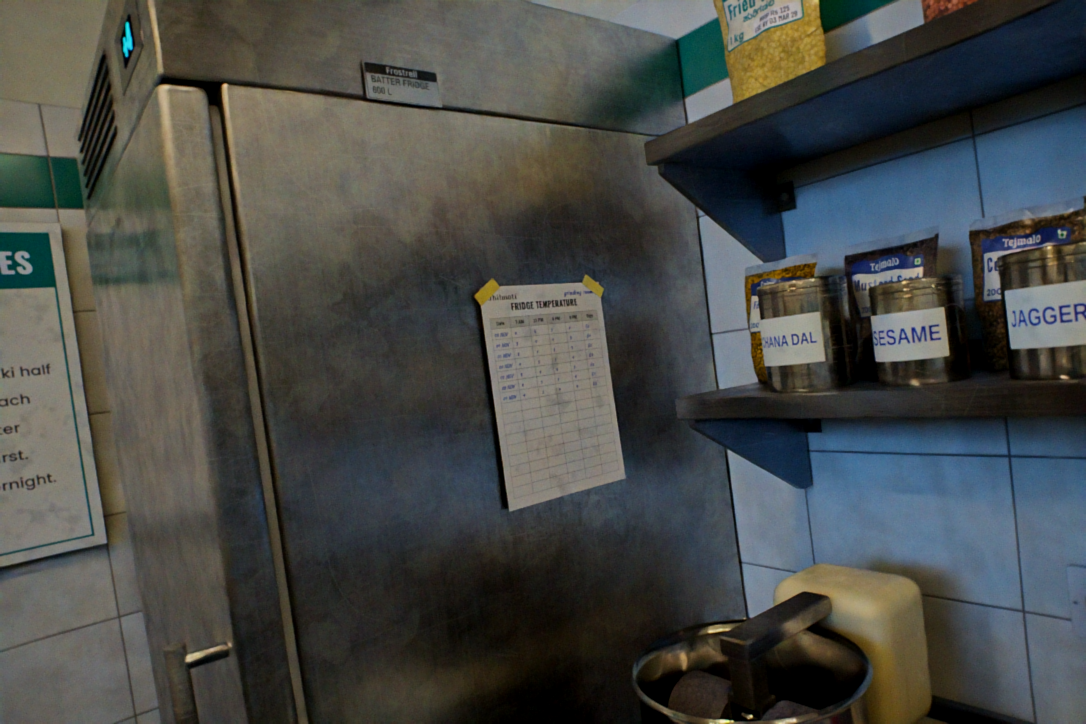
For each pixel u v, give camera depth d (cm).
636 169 113.9
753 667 73.4
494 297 95.1
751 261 116.1
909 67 69.5
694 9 118.6
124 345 106.8
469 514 92.0
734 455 123.6
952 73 72.7
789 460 108.6
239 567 74.9
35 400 132.4
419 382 88.5
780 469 107.1
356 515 82.9
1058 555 87.0
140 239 87.4
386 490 85.2
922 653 82.9
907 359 73.5
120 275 102.3
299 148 81.0
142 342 94.6
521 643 96.0
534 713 96.7
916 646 82.1
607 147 110.3
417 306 88.9
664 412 115.1
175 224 73.2
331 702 80.1
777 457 106.8
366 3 86.9
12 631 130.5
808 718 63.2
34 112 136.3
